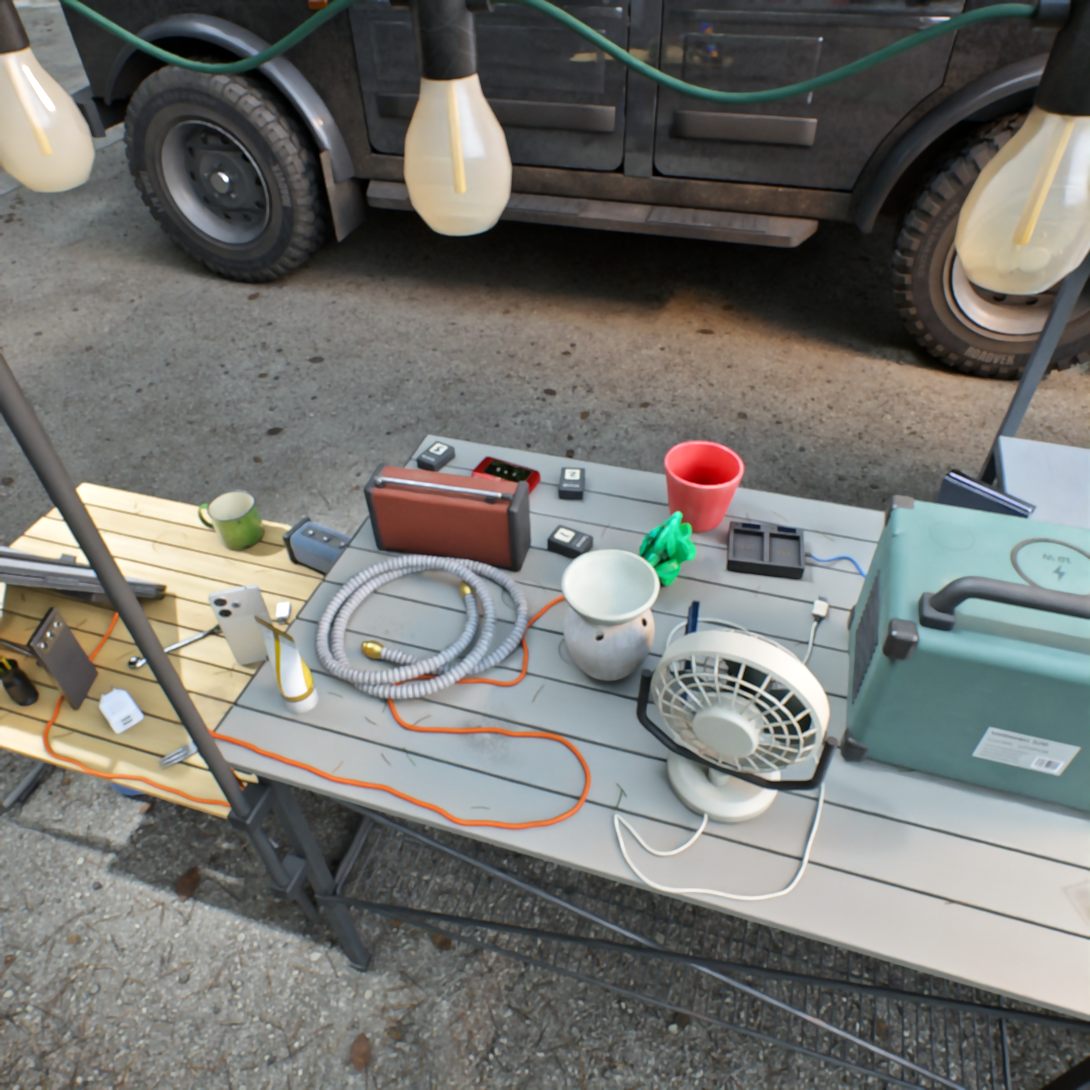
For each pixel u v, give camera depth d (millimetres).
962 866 797
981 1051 1303
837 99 2458
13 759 1753
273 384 2850
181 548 1553
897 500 872
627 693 960
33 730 1255
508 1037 1336
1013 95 2372
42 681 1325
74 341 3118
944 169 2429
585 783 869
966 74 2322
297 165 3013
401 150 2987
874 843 816
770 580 1089
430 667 957
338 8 322
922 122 2412
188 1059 1325
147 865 1569
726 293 3268
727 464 1153
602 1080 1288
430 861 1557
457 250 3643
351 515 2319
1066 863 800
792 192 2675
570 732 922
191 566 1515
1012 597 699
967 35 2262
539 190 2930
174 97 2955
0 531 2308
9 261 3686
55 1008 1387
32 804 1672
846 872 801
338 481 2436
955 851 808
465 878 1534
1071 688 716
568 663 995
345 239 3769
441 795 868
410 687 944
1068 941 743
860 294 3220
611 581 944
